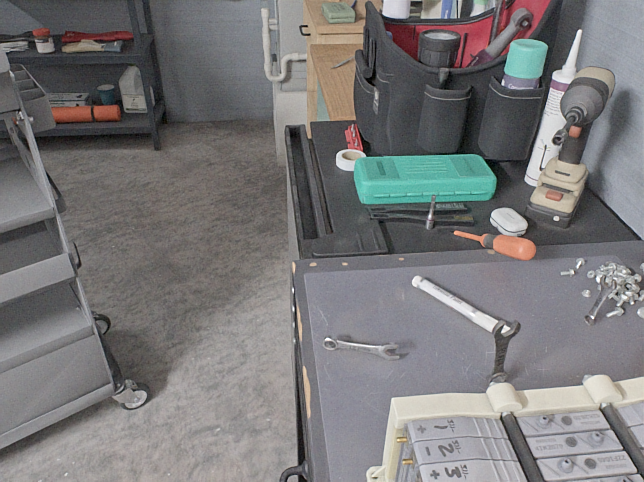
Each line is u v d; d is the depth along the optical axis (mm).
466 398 464
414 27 1262
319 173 1144
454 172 996
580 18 1112
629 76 973
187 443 1533
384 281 751
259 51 3115
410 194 973
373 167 1004
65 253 1223
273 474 1462
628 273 747
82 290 1305
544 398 468
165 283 2089
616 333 677
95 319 1803
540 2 1050
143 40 2872
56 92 3121
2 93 990
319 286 740
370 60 1074
